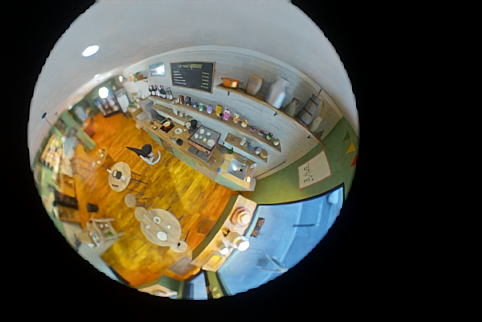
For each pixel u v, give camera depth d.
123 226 0.989
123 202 1.522
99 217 0.829
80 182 1.317
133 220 1.225
